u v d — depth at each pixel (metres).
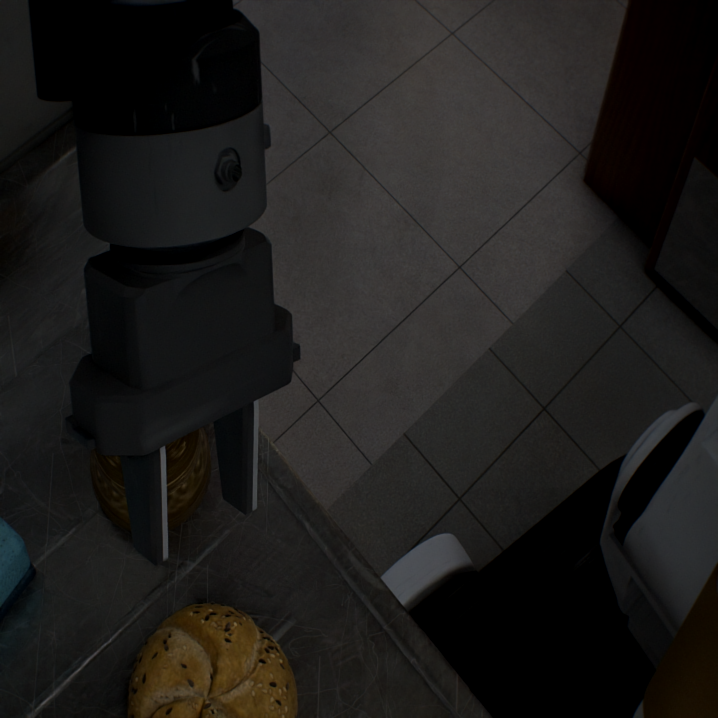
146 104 0.463
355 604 0.686
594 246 1.898
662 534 0.954
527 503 1.689
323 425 1.755
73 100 0.451
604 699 1.376
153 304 0.499
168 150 0.470
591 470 1.711
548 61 2.092
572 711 1.370
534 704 1.353
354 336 1.825
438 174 1.971
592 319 1.833
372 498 1.698
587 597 1.436
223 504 0.718
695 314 1.814
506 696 1.359
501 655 1.360
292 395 1.779
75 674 0.668
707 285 1.753
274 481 0.717
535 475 1.709
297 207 1.943
